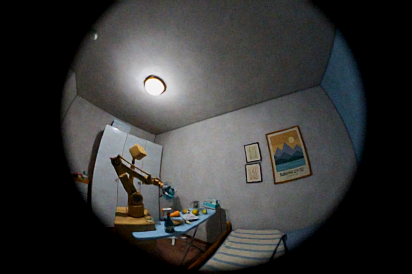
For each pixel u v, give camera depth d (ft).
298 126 3.656
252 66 3.291
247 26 2.027
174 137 7.501
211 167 4.940
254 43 2.491
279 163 3.446
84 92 2.917
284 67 3.162
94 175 2.314
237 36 2.335
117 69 2.661
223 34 2.294
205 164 5.189
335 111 2.690
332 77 2.419
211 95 4.690
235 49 2.731
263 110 4.970
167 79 3.648
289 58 2.763
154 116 6.079
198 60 3.065
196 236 3.063
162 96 4.497
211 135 5.900
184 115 6.156
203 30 2.166
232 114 5.850
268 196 3.002
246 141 4.711
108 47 1.762
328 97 3.116
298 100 4.108
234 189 3.847
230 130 5.438
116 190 3.091
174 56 2.822
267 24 1.871
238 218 3.005
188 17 1.780
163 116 6.138
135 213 1.346
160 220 1.791
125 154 4.577
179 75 3.552
